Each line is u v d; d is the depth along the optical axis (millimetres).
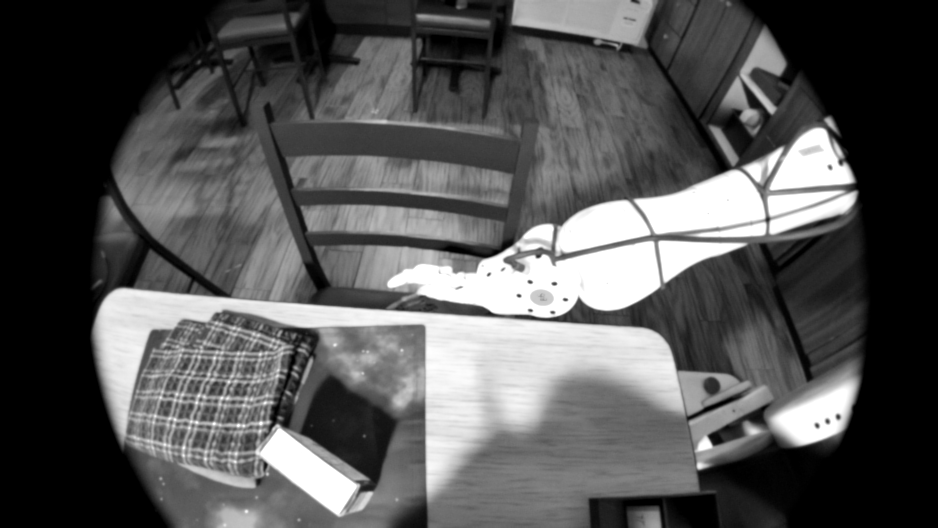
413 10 1451
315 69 2055
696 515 303
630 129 1985
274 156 482
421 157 513
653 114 2120
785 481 325
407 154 510
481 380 371
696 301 1366
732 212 308
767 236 239
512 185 524
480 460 330
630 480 330
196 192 1433
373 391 354
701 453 488
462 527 297
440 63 2105
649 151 1885
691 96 2023
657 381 388
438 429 341
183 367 320
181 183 1456
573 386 377
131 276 726
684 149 1944
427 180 1583
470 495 312
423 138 484
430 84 2037
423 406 351
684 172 1820
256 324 364
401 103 1900
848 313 976
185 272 952
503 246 612
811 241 1229
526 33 2596
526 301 390
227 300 391
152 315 369
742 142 1722
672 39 2206
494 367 380
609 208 361
